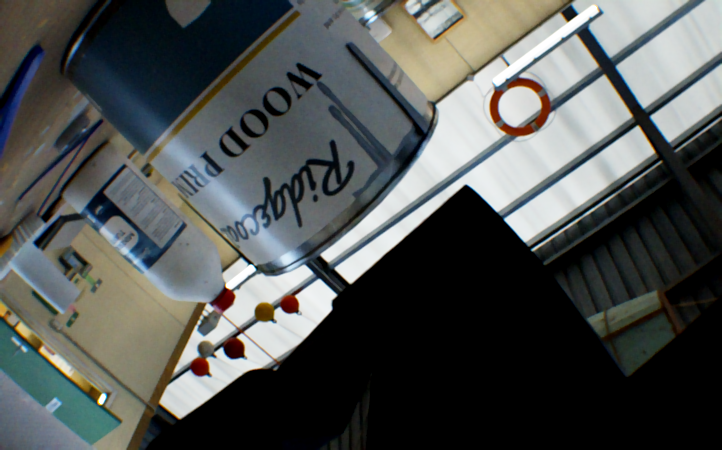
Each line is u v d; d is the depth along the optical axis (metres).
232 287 6.841
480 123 6.347
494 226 0.057
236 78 0.207
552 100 6.097
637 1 5.475
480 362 0.051
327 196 0.224
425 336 0.058
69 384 4.111
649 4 5.470
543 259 6.882
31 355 4.011
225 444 0.064
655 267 5.605
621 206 6.422
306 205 0.226
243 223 0.236
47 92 0.234
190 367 8.017
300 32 0.214
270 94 0.211
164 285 0.677
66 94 0.272
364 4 0.448
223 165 0.220
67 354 5.113
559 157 6.438
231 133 0.214
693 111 5.972
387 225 6.894
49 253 5.604
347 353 0.095
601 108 6.107
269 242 0.238
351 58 0.226
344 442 7.301
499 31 5.611
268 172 0.220
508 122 6.306
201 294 0.696
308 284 7.407
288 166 0.219
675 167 5.299
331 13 0.228
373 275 0.063
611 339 3.564
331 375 0.086
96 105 0.229
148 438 8.713
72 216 2.124
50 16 0.160
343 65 0.223
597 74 5.776
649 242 5.841
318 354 0.088
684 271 5.332
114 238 0.650
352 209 0.228
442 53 5.785
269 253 0.243
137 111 0.215
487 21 5.575
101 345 5.532
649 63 5.792
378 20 5.554
